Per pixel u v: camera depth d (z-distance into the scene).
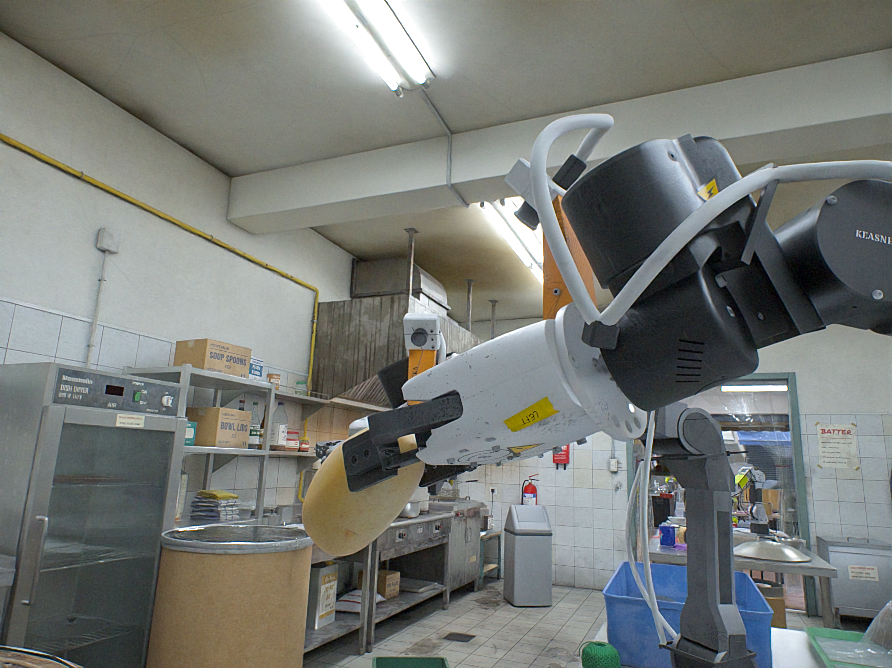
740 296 0.275
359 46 2.302
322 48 2.429
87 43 2.454
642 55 2.396
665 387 0.255
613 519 5.944
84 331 2.677
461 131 2.997
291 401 4.047
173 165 3.192
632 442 6.026
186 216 3.260
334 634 3.371
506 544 5.358
